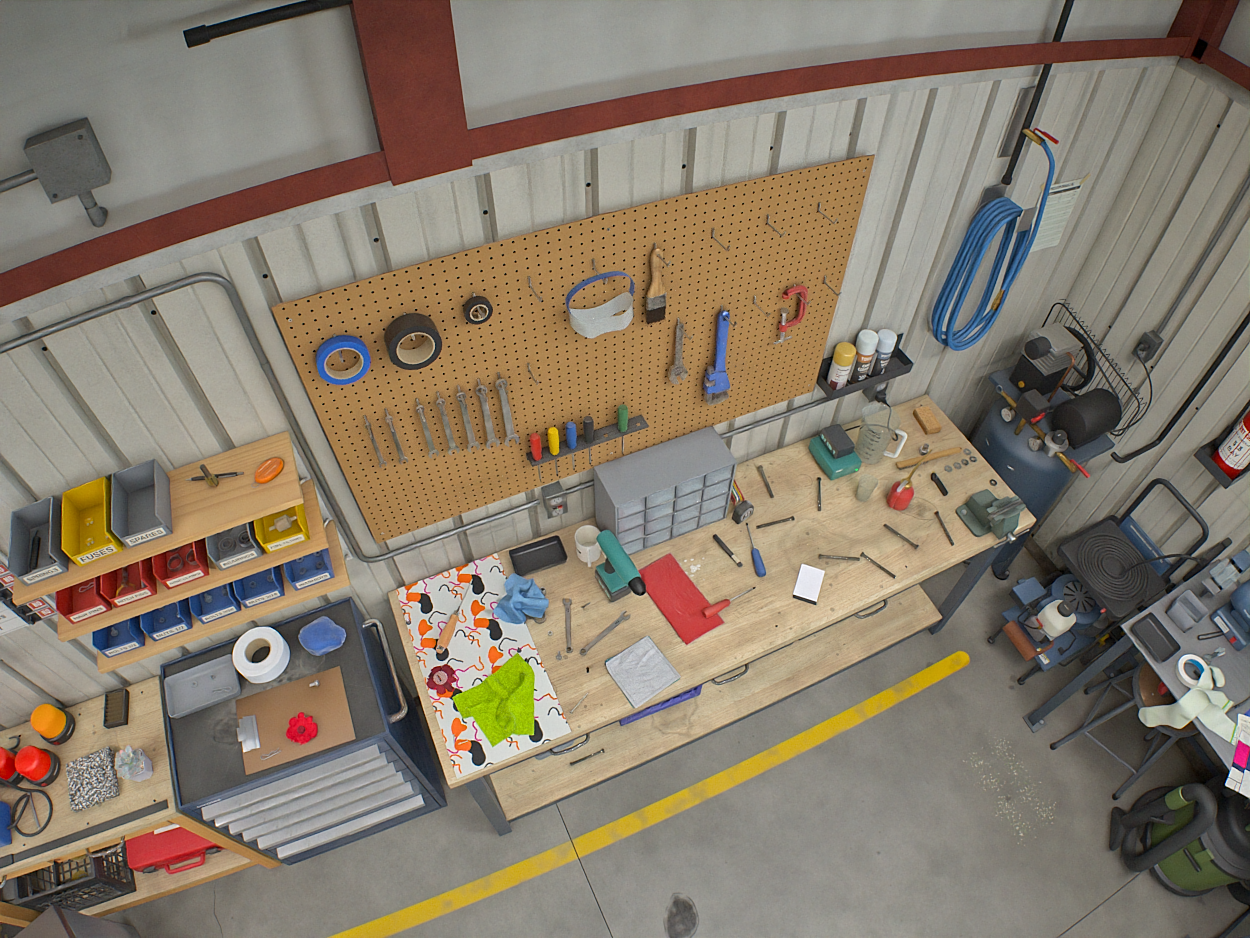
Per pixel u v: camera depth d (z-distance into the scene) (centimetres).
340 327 152.3
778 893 259.4
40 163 99.9
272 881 257.9
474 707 209.6
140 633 173.0
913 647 318.9
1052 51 168.7
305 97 118.0
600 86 140.6
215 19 101.6
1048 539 332.4
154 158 113.3
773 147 169.7
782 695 290.0
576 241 162.0
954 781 283.1
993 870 261.4
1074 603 286.0
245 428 163.3
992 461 280.4
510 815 261.8
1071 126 202.9
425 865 264.4
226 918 248.4
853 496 256.8
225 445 166.2
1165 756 284.7
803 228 187.8
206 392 151.6
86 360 132.8
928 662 314.5
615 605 231.5
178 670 209.0
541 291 168.4
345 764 197.6
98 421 145.8
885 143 180.0
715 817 276.7
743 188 169.9
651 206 163.2
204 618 175.7
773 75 145.3
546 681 216.2
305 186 123.1
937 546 244.5
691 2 134.1
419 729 270.9
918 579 237.8
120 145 108.9
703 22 138.3
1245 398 219.2
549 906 256.8
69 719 199.8
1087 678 257.2
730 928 252.3
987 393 311.1
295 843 233.5
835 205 186.2
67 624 156.6
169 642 174.2
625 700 213.1
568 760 274.4
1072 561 273.0
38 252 114.8
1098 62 186.3
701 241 177.1
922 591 317.5
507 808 263.3
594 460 224.4
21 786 189.8
